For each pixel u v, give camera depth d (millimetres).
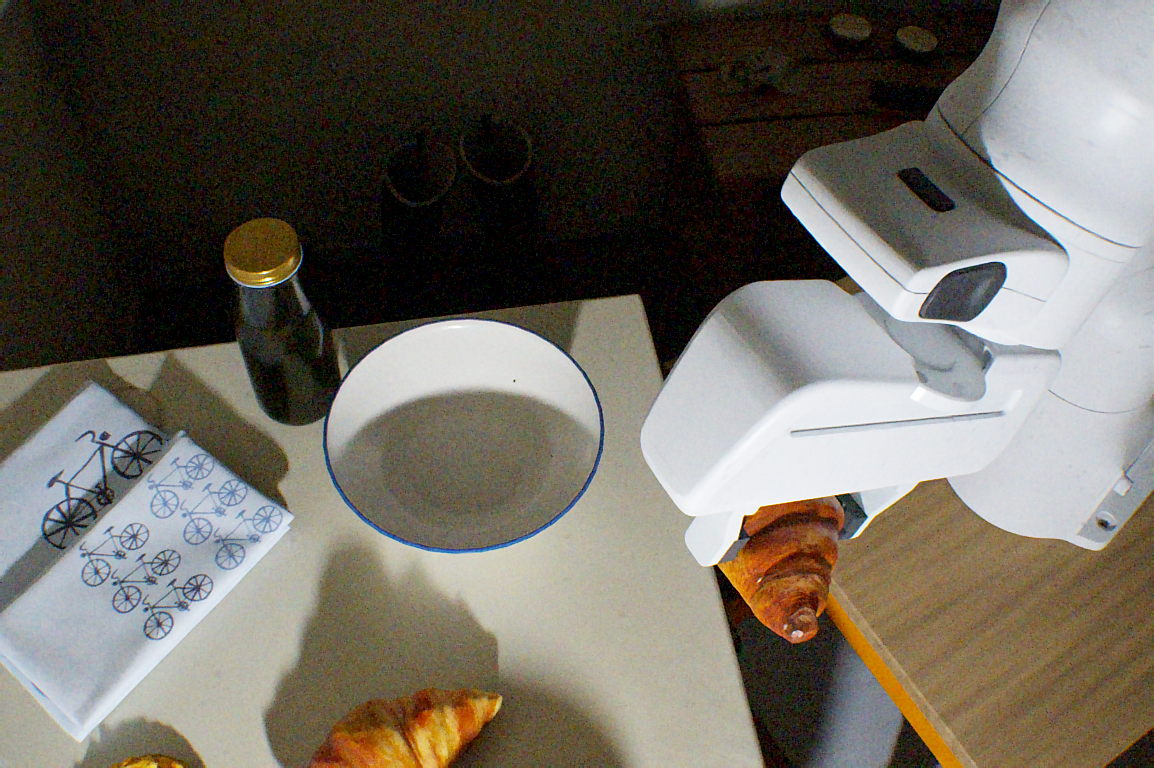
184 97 1652
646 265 1999
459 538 691
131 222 1828
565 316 826
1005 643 790
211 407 773
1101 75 330
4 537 697
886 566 826
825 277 1791
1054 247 355
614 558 713
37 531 704
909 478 474
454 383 772
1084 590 815
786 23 1688
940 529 845
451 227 1970
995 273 350
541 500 716
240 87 1658
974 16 1719
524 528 685
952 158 370
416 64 1684
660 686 664
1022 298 364
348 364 797
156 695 651
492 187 1631
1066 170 347
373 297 1945
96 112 1641
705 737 646
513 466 744
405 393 761
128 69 1593
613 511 733
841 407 404
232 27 1572
